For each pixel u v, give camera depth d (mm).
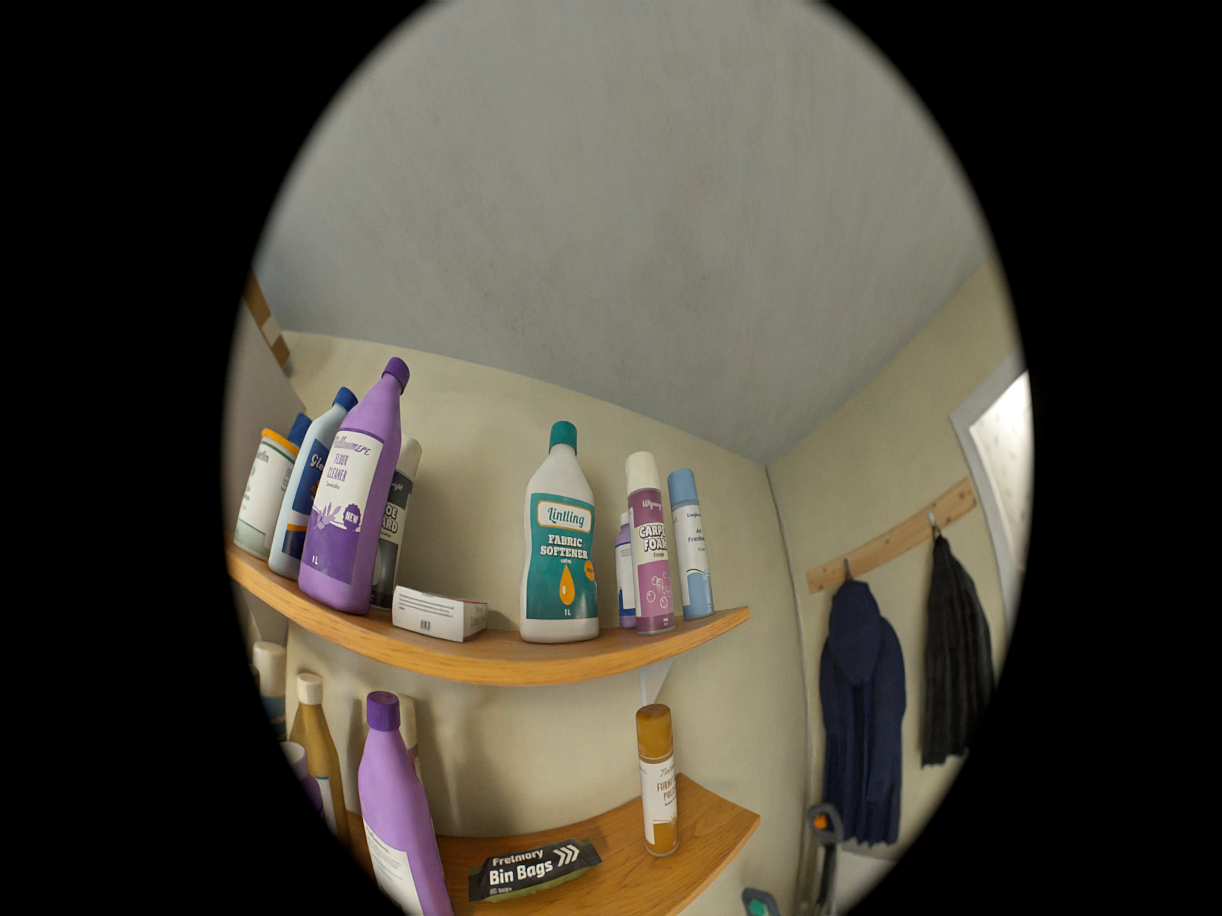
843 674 420
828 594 629
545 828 160
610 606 401
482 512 342
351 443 109
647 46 79
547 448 460
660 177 223
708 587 322
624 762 276
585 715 292
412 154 96
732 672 470
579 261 320
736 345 478
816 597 677
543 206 238
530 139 158
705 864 94
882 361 447
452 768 144
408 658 86
